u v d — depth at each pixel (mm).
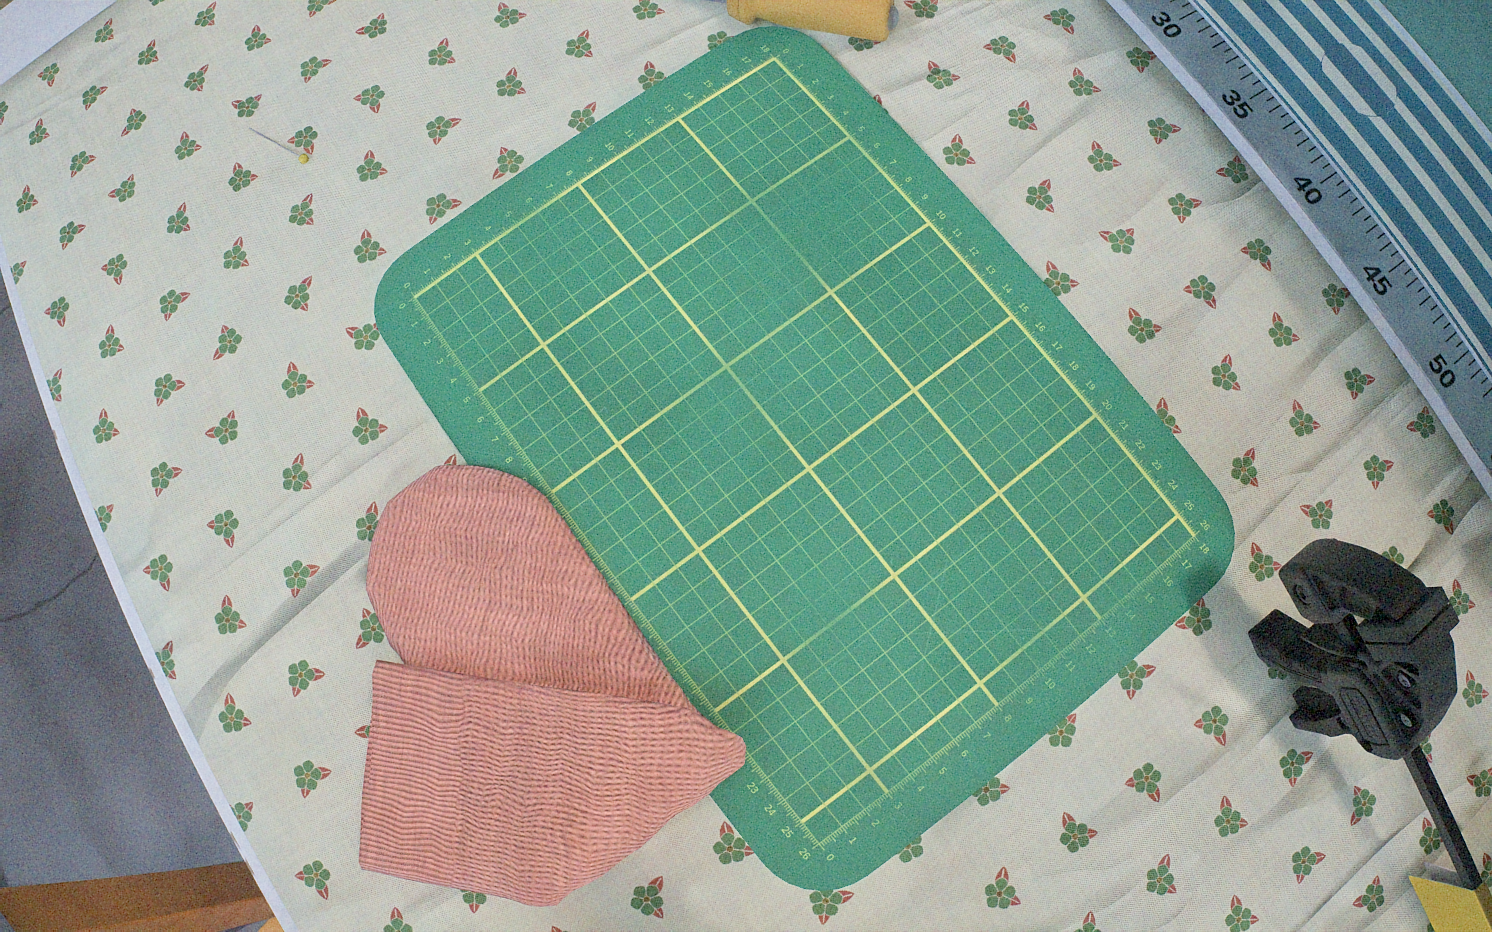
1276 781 395
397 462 435
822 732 402
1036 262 451
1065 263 451
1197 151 465
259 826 398
